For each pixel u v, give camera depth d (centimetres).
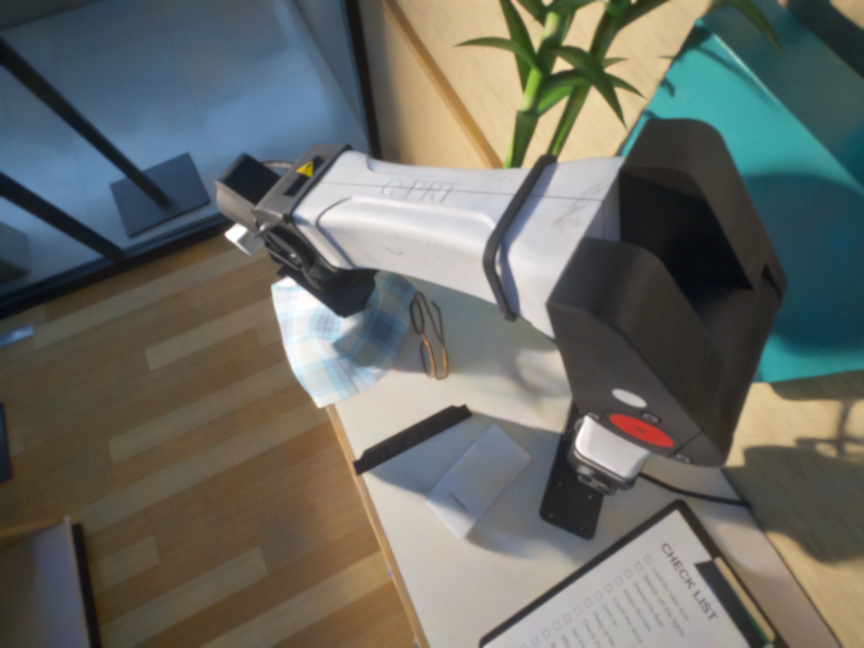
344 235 22.4
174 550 126.3
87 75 194.6
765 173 24.6
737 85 23.9
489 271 15.0
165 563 125.1
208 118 185.2
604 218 14.3
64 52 199.9
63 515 129.8
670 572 46.0
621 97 40.5
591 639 43.9
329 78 193.2
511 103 59.5
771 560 46.7
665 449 17.3
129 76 194.2
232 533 127.8
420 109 92.6
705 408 13.4
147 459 135.4
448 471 49.1
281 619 120.0
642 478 49.8
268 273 158.5
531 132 30.0
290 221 23.4
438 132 88.1
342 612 120.6
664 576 45.9
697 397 13.1
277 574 124.0
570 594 45.3
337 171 23.5
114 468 134.5
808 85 22.1
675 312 12.2
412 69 86.5
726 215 13.7
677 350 12.4
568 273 12.1
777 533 46.1
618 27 26.0
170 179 172.1
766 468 43.4
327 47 188.2
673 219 14.4
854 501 35.5
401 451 45.1
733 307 15.5
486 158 70.2
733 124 25.2
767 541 47.4
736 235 14.1
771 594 45.6
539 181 15.4
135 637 118.7
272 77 193.6
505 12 30.0
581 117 47.0
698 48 25.2
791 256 25.3
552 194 14.7
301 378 54.1
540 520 48.2
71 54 199.4
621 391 14.4
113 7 210.8
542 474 50.0
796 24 23.3
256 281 157.3
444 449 51.0
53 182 173.6
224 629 119.3
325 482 132.7
